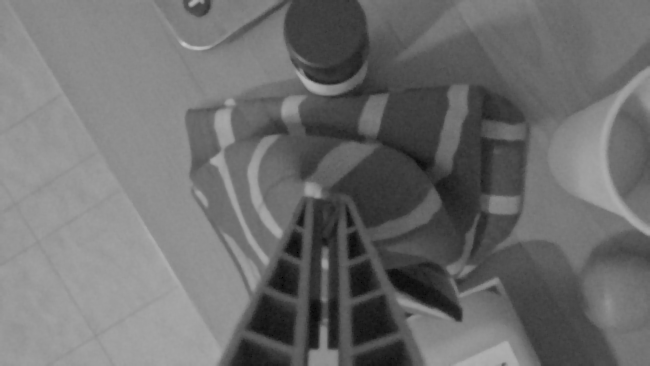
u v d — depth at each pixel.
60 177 1.273
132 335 1.278
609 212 0.312
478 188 0.286
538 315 0.317
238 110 0.299
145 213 0.329
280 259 0.086
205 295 0.329
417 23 0.314
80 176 1.270
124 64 0.326
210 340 1.267
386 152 0.221
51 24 0.328
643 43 0.307
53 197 1.276
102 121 0.329
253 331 0.074
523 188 0.314
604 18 0.307
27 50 1.265
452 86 0.287
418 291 0.169
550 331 0.317
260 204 0.186
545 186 0.313
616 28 0.307
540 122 0.312
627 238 0.312
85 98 0.329
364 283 0.088
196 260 0.329
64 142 1.269
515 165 0.298
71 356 1.290
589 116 0.254
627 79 0.308
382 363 0.069
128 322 1.278
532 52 0.311
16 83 1.270
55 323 1.289
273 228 0.180
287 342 0.080
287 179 0.159
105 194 1.268
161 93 0.325
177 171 0.327
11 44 1.267
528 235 0.315
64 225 1.277
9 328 1.297
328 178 0.175
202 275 0.329
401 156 0.246
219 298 0.329
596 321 0.287
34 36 0.329
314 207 0.102
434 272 0.158
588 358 0.316
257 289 0.077
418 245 0.238
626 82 0.308
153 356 1.277
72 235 1.277
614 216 0.312
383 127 0.269
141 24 0.324
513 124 0.290
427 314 0.161
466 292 0.286
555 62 0.310
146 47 0.325
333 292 0.079
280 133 0.300
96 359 1.287
